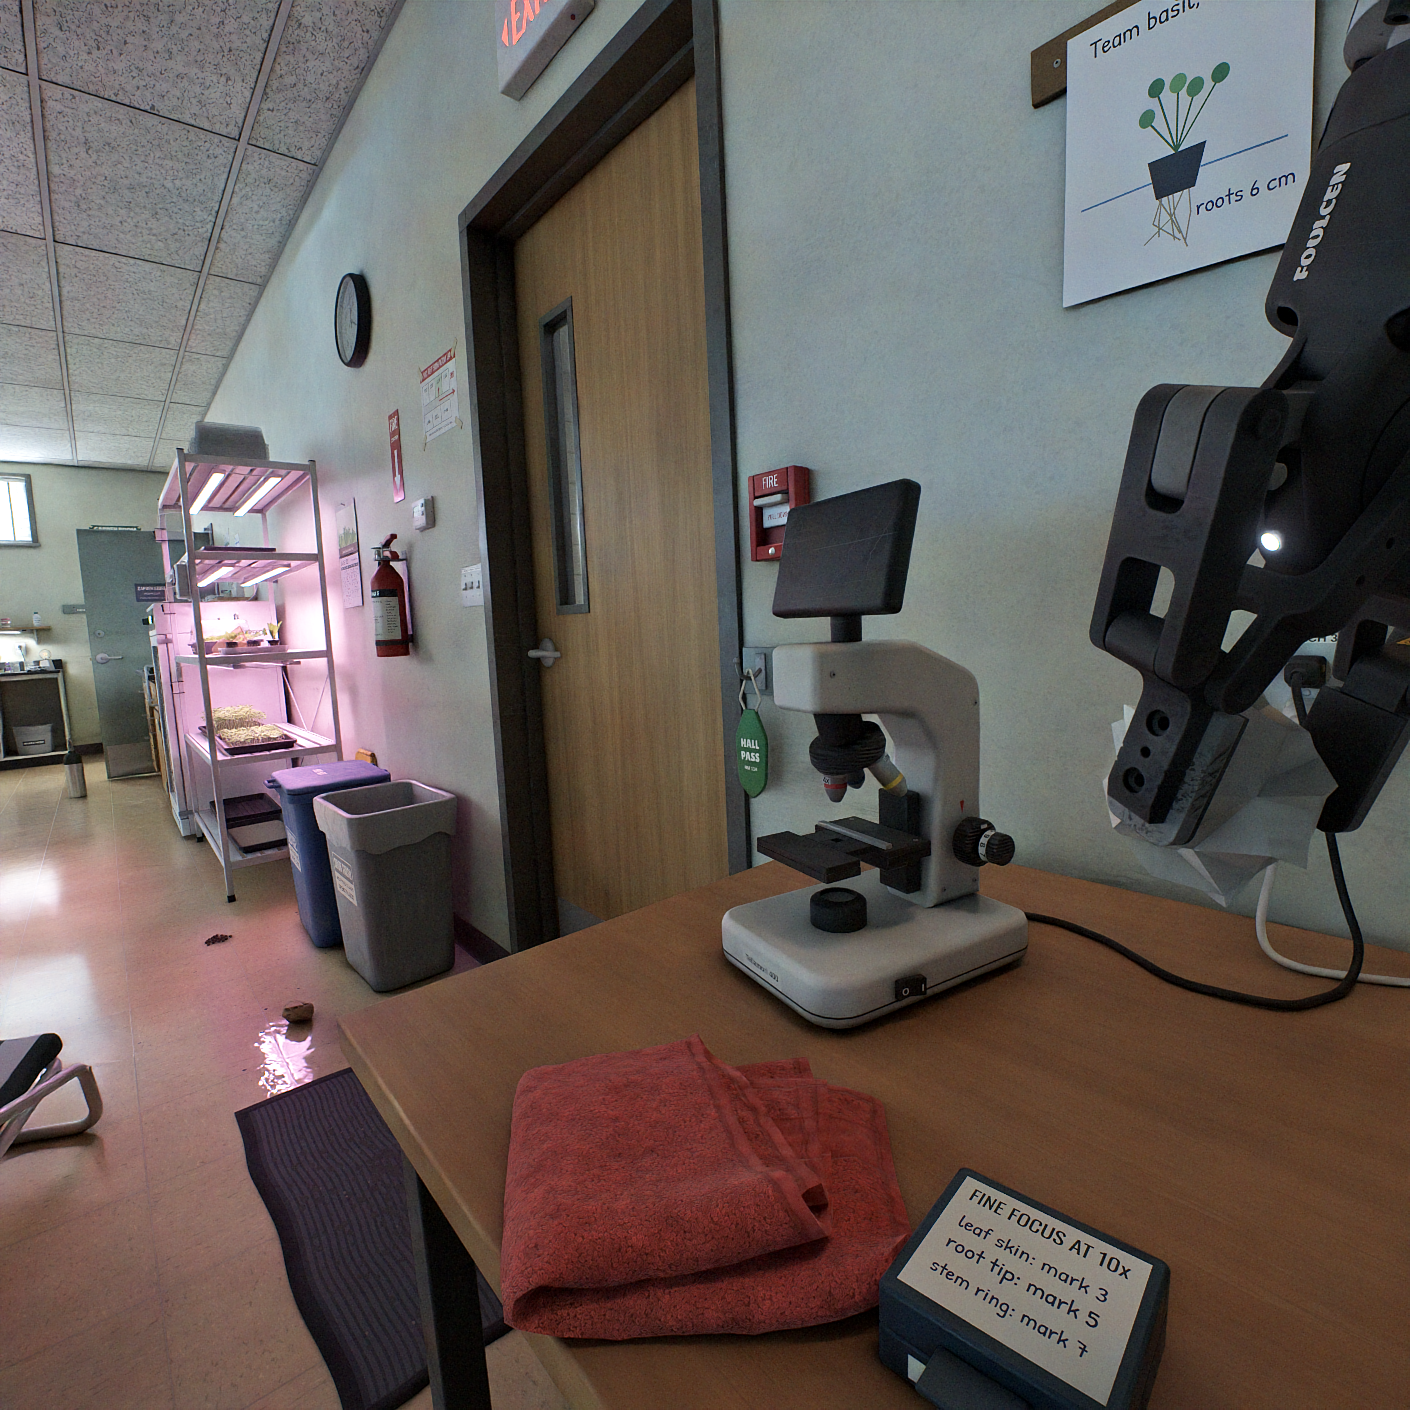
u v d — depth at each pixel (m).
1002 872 0.823
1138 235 0.708
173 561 5.874
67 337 4.102
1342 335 0.134
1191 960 0.596
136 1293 1.125
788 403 1.097
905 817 0.613
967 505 0.895
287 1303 1.107
